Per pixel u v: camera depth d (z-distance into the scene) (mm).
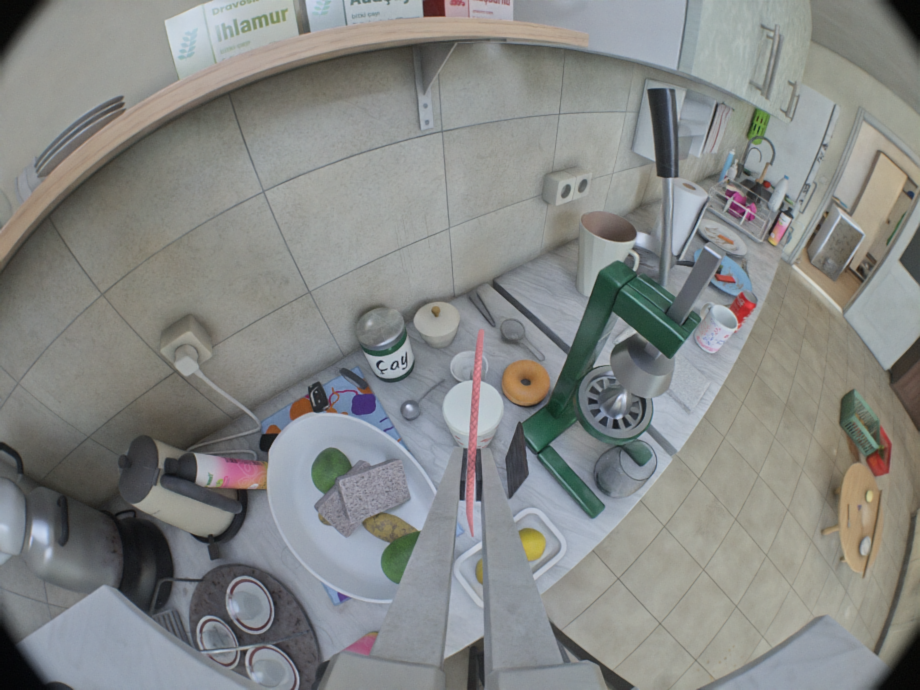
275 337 520
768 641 550
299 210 406
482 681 687
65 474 273
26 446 175
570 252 874
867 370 1389
